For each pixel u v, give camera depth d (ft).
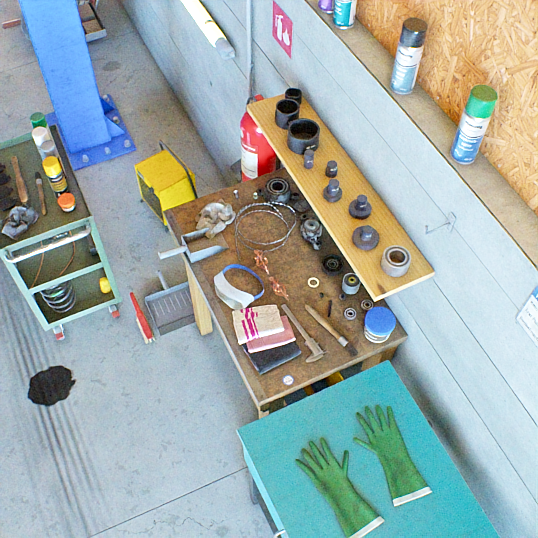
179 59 11.931
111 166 12.260
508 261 4.736
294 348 6.734
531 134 4.447
